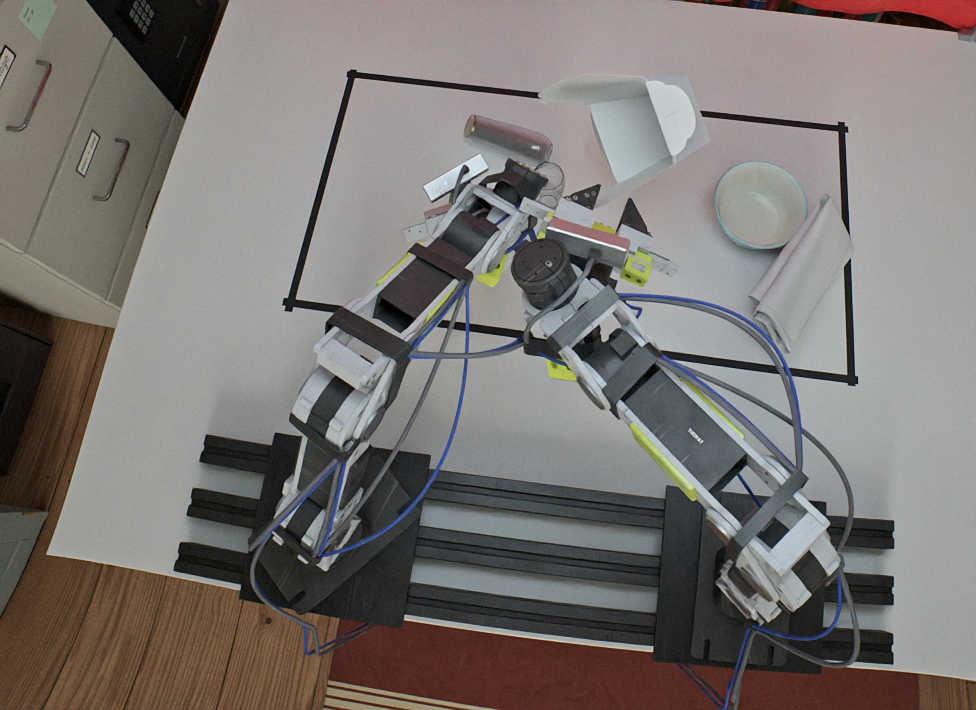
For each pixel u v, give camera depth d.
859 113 1.439
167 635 1.680
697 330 1.260
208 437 1.131
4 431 1.775
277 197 1.340
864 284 1.299
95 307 1.736
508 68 1.462
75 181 1.502
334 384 0.808
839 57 1.490
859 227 1.343
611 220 1.337
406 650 1.684
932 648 1.063
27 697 1.638
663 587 1.058
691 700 1.652
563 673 1.673
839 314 1.277
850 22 1.525
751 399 0.783
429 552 1.076
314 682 1.652
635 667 1.681
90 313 1.829
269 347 1.231
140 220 1.758
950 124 1.433
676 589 1.057
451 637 1.699
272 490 1.098
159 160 1.810
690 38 1.501
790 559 0.668
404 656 1.678
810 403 1.215
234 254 1.295
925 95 1.459
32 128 1.356
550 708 1.640
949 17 1.514
